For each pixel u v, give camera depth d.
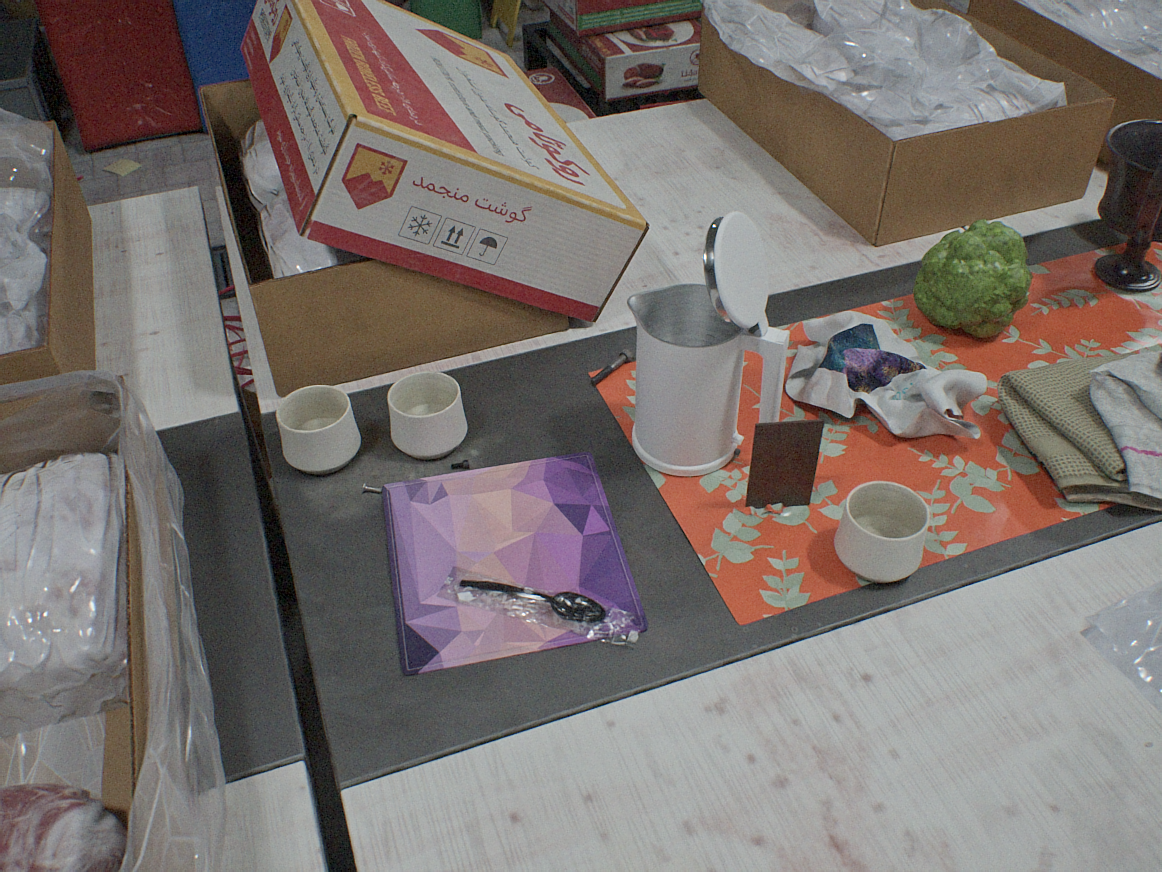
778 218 1.570
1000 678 0.955
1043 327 1.353
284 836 0.853
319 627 1.013
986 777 0.881
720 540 1.087
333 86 1.147
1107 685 0.946
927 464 1.164
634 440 1.186
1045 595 1.026
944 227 1.528
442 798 0.877
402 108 1.185
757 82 1.695
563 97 3.499
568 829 0.854
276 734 0.925
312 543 1.096
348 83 1.163
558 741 0.916
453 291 1.266
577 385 1.283
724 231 0.988
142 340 1.370
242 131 1.633
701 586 1.043
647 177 1.672
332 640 1.001
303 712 1.673
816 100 1.543
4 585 0.899
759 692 0.949
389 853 0.841
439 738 0.920
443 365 1.318
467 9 4.273
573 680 0.963
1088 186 1.629
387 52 1.357
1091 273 1.445
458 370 1.309
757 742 0.911
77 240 1.422
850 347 1.247
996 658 0.971
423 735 0.922
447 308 1.278
